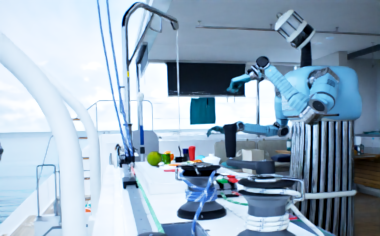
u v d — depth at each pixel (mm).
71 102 3205
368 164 4396
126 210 1117
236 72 5946
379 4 3279
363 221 4164
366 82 5992
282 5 3263
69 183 1475
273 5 3258
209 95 5840
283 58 5791
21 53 1436
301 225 1226
